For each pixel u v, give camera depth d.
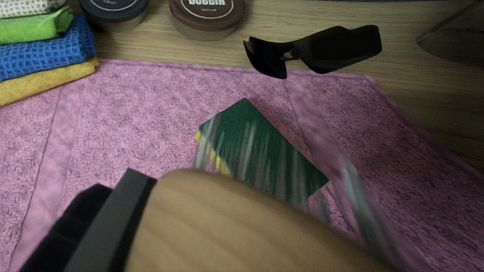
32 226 0.209
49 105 0.274
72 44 0.265
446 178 0.242
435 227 0.223
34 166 0.237
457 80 0.302
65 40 0.276
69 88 0.287
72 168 0.235
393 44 0.331
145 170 0.234
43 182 0.228
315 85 0.289
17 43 0.278
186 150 0.244
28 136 0.254
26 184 0.228
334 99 0.279
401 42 0.333
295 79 0.293
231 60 0.316
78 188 0.225
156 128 0.257
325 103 0.276
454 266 0.214
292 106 0.273
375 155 0.246
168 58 0.319
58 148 0.247
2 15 0.285
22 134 0.256
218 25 0.311
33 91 0.272
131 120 0.263
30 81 0.270
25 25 0.266
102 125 0.260
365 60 0.316
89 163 0.238
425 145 0.256
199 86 0.288
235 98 0.279
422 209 0.228
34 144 0.249
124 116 0.266
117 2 0.342
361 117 0.267
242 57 0.319
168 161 0.238
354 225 0.216
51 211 0.215
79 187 0.226
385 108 0.274
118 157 0.241
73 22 0.310
